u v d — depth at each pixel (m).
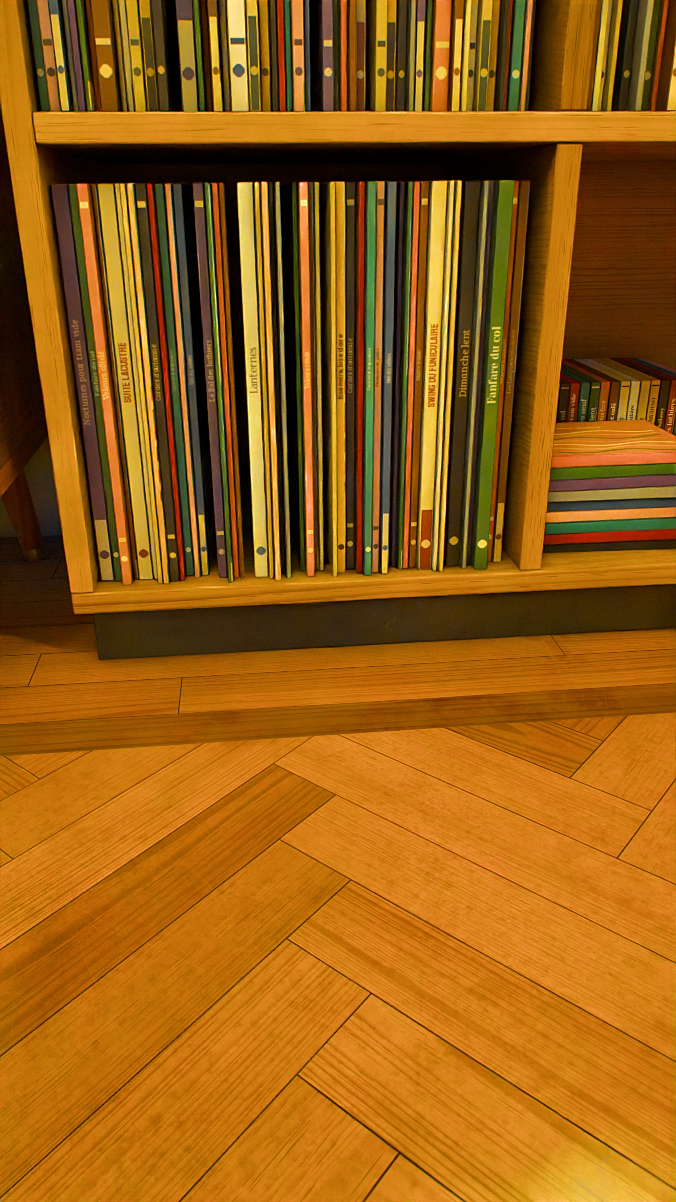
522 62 0.627
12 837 0.575
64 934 0.499
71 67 0.594
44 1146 0.387
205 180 0.942
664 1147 0.384
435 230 0.661
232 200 0.953
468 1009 0.450
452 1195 0.366
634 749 0.661
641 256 1.022
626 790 0.615
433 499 0.751
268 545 0.752
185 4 0.594
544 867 0.545
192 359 0.693
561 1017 0.445
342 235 0.658
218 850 0.562
